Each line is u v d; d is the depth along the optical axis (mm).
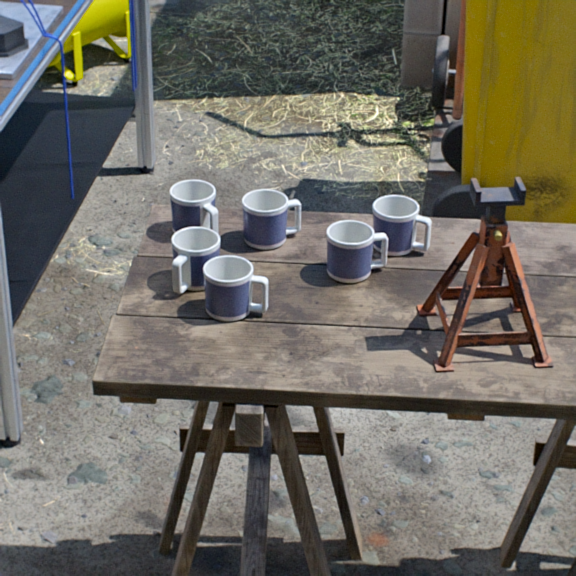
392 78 5303
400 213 2723
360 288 2596
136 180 4614
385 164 4741
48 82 5209
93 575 3130
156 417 3596
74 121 4426
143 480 3396
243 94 5163
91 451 3481
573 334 2488
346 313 2528
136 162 4716
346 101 5133
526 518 3098
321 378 2367
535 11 3898
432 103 5016
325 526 3276
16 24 3284
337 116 5031
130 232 4343
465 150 4187
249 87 5213
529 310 2381
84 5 3711
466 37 4001
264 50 5491
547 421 3616
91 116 4457
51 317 3956
